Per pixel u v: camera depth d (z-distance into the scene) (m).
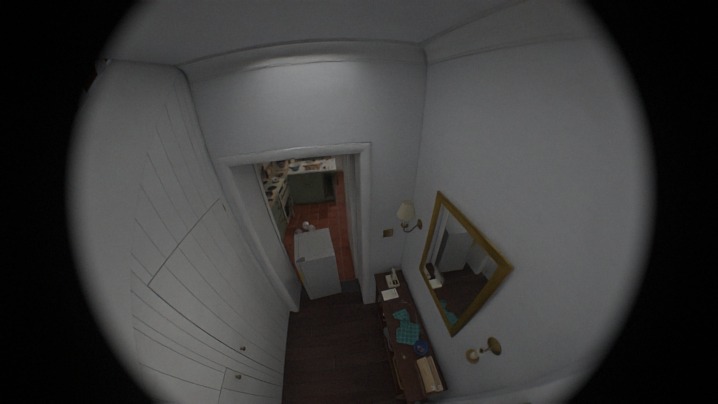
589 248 0.273
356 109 0.999
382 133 1.097
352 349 1.654
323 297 2.236
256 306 1.279
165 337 0.452
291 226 3.566
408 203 1.234
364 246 1.561
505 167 0.534
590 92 0.237
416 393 0.820
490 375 0.537
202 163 0.893
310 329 1.845
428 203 1.146
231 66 0.744
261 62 0.770
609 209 0.231
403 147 1.166
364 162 1.159
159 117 0.571
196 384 0.493
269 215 1.627
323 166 4.036
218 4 0.291
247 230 1.279
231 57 0.698
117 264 0.349
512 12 0.315
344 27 0.587
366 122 1.047
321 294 2.189
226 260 1.026
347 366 1.495
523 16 0.305
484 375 0.572
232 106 0.860
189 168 0.782
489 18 0.384
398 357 1.040
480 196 0.674
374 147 1.136
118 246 0.365
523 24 0.325
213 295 0.824
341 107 0.980
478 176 0.675
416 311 1.349
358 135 1.080
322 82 0.894
